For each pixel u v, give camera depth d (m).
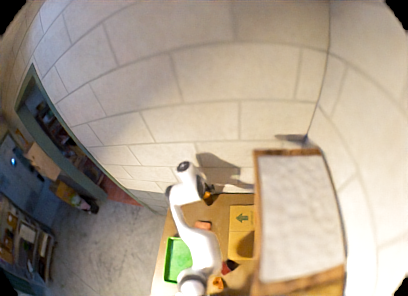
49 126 1.948
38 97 1.506
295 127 0.518
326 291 0.141
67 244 1.522
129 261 1.430
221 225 0.858
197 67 0.400
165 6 0.248
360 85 0.178
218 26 0.294
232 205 0.922
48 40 0.221
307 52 0.292
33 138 0.874
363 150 0.203
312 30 0.232
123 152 0.802
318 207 0.294
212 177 0.883
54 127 2.114
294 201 0.323
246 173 0.808
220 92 0.460
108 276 1.244
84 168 2.379
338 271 0.168
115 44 0.331
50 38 0.219
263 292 0.204
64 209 2.055
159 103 0.519
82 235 1.677
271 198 0.343
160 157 0.789
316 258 0.212
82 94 0.487
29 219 1.133
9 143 1.845
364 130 0.195
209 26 0.296
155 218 1.841
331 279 0.163
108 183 2.375
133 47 0.347
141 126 0.622
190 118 0.562
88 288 1.027
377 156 0.154
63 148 2.184
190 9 0.258
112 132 0.674
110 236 1.683
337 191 0.307
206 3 0.241
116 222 1.839
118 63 0.390
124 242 1.621
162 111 0.548
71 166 1.489
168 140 0.674
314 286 0.171
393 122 0.097
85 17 0.218
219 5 0.243
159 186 1.099
